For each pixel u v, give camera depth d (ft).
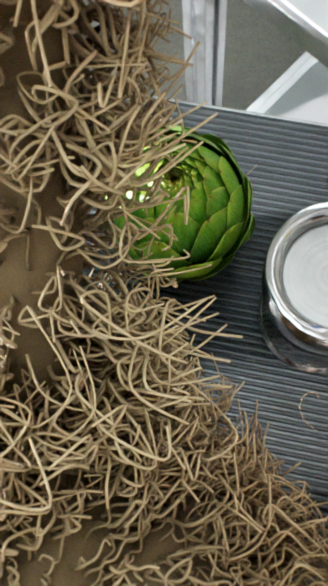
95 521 0.629
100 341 0.621
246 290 2.078
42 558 0.593
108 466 0.572
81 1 0.493
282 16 2.660
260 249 2.105
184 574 0.628
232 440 0.831
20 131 0.472
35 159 0.481
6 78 0.490
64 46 0.456
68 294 0.601
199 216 1.704
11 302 0.563
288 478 1.951
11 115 0.460
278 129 2.190
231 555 0.690
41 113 0.496
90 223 0.590
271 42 5.343
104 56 0.509
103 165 0.499
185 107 2.223
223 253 1.788
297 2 2.567
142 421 0.679
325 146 2.169
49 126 0.464
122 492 0.608
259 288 2.078
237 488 0.669
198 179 1.701
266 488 0.772
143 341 0.588
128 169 0.520
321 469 1.952
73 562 0.606
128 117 0.488
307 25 2.573
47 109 0.493
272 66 5.297
